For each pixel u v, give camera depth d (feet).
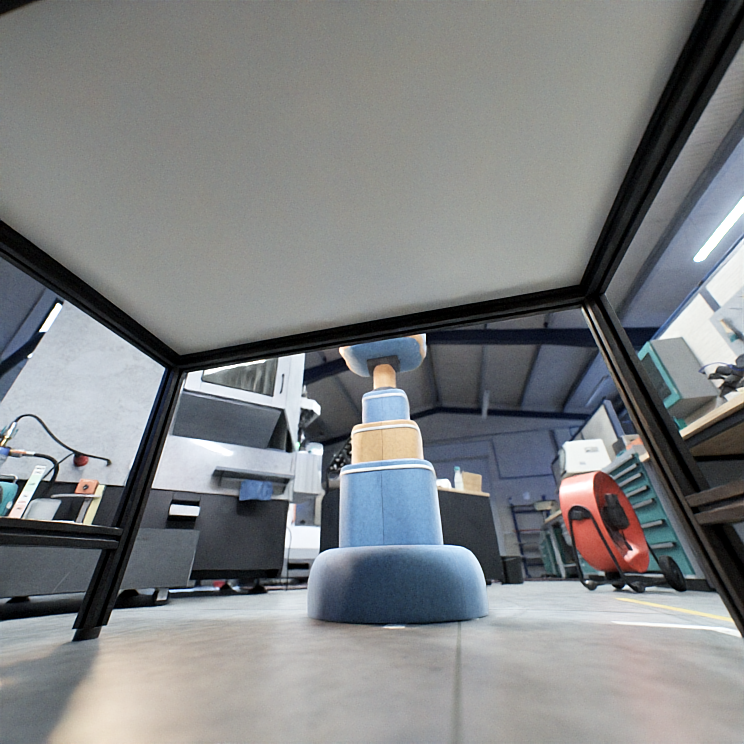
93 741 0.925
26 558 4.810
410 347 4.829
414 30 1.568
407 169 2.085
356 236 2.495
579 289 2.916
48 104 1.807
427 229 2.452
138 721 1.024
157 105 1.796
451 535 10.705
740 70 11.599
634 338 21.128
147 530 5.560
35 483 5.373
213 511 8.077
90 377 8.043
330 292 2.984
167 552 5.557
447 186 2.180
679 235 15.769
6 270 14.003
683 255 17.369
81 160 2.027
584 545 7.303
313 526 18.935
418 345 4.893
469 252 2.633
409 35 1.580
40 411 7.309
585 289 2.841
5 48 1.638
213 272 2.762
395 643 1.970
